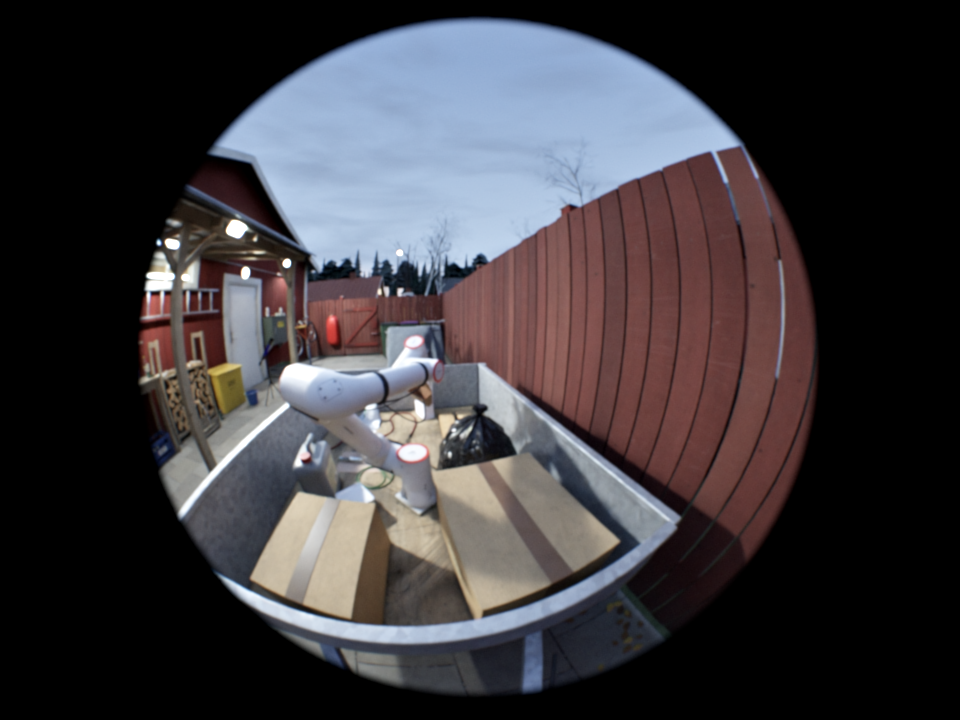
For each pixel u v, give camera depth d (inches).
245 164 50.56
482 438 28.69
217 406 65.47
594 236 32.09
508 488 19.55
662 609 9.44
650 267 22.90
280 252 70.69
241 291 97.96
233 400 76.87
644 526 12.00
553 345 48.59
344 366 190.85
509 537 13.68
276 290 147.72
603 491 17.95
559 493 18.27
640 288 25.13
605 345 33.20
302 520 13.55
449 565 17.89
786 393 5.77
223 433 52.76
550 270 47.10
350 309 230.45
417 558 18.41
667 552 15.25
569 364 43.21
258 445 18.92
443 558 18.83
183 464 22.33
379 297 238.52
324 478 22.47
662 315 22.16
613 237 28.09
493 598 8.38
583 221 34.03
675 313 20.15
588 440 37.14
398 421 53.73
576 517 14.93
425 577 15.89
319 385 14.91
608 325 32.21
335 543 12.45
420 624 9.82
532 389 59.20
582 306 38.15
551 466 28.01
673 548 14.64
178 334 20.38
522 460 24.15
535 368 57.09
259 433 19.51
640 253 23.89
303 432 33.01
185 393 22.76
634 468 25.91
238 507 10.92
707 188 10.56
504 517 15.86
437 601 12.95
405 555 18.57
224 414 67.51
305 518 13.95
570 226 37.83
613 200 25.84
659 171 15.96
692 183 12.20
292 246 75.19
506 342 75.64
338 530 14.02
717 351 14.74
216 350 74.59
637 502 13.29
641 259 23.96
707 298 15.35
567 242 39.66
